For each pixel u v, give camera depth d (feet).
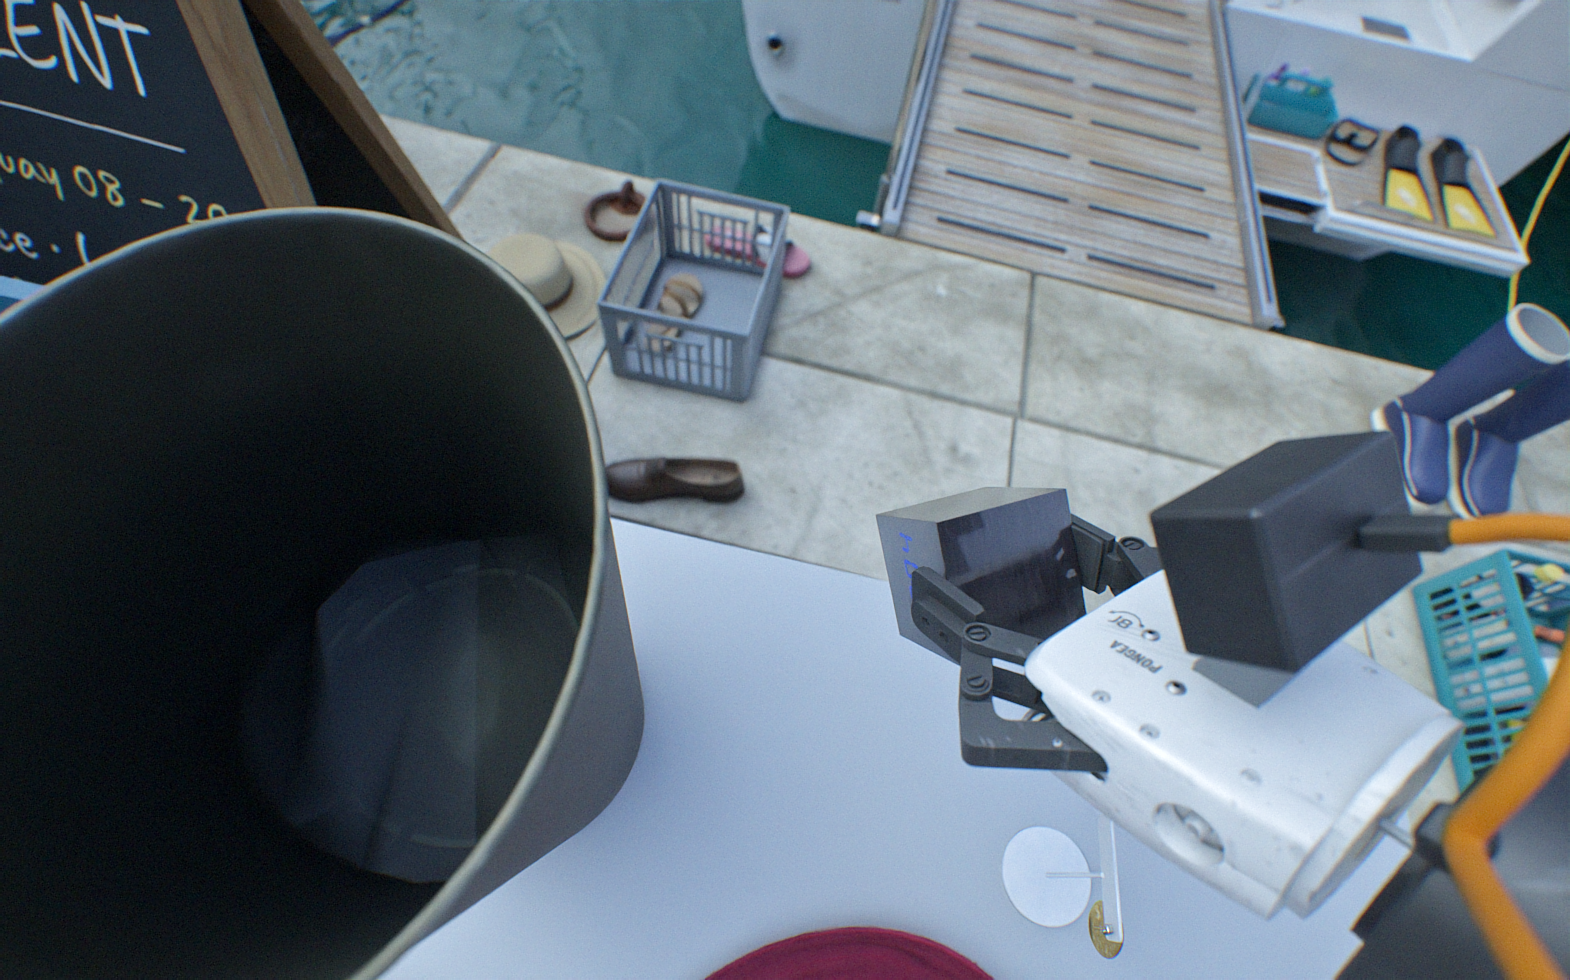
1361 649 4.519
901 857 1.436
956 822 1.482
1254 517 0.535
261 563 1.054
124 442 0.827
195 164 2.297
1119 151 7.026
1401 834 0.639
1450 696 4.313
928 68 7.126
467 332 0.935
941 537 0.962
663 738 1.498
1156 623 0.804
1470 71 9.029
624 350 4.999
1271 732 0.660
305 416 1.002
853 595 1.713
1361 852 0.673
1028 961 1.369
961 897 1.412
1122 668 0.754
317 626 1.174
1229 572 0.571
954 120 6.955
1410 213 8.462
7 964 0.547
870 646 1.654
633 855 1.382
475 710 1.216
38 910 0.612
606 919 1.323
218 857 0.849
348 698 1.145
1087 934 1.404
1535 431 4.904
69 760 0.742
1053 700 0.760
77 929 0.625
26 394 0.725
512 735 1.175
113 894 0.688
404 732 1.162
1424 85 9.264
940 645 0.943
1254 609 0.564
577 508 1.131
